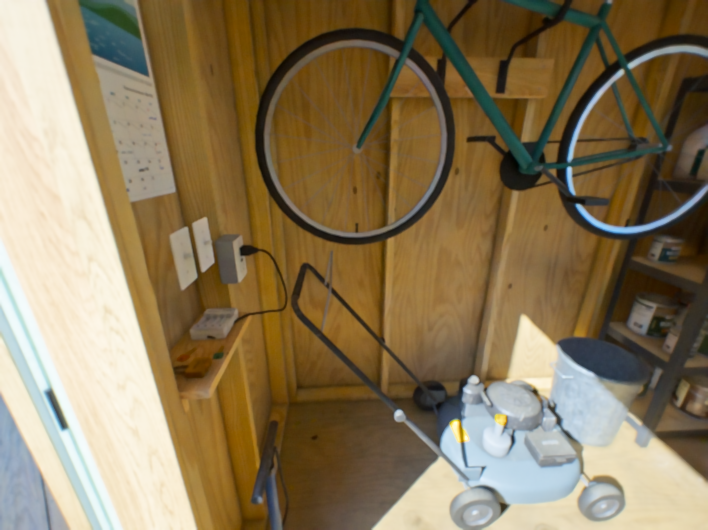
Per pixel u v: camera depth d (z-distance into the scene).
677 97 1.354
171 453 0.571
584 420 1.532
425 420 1.718
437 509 1.289
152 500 0.611
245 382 1.004
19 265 0.432
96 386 0.510
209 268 0.846
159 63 0.676
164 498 0.611
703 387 1.542
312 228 1.114
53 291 0.448
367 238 1.140
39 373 0.511
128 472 0.581
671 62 1.312
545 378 1.982
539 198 1.576
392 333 1.808
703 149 1.325
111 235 0.426
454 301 1.758
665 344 1.494
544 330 1.865
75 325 0.469
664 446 1.565
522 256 1.684
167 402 0.554
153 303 0.516
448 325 1.812
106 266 0.440
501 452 1.310
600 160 1.053
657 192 1.602
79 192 0.403
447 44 0.942
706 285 1.262
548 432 1.339
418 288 1.715
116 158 0.437
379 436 1.621
